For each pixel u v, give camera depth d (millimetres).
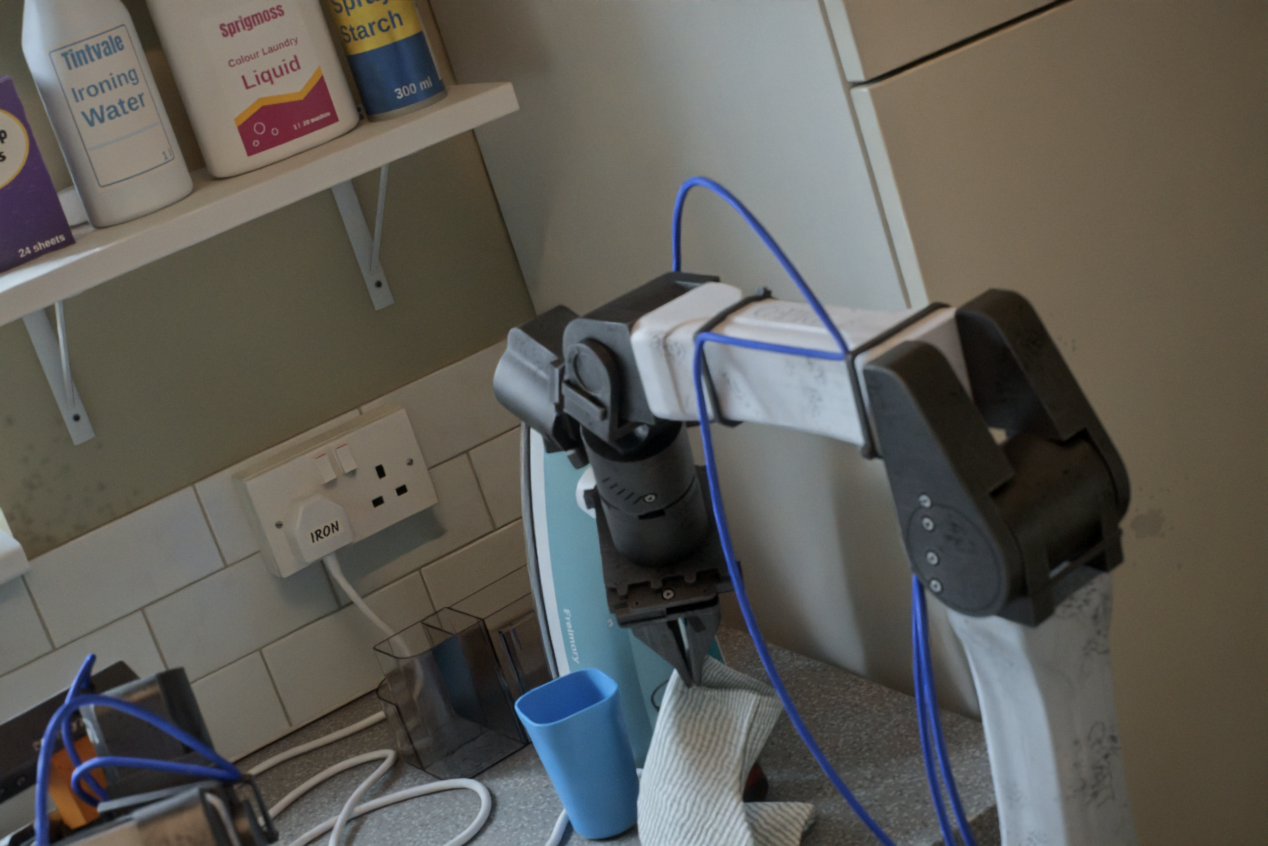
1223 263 1368
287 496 1629
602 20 1439
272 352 1652
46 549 1583
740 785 1266
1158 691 1390
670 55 1381
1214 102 1346
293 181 1432
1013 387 932
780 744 1418
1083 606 937
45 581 1578
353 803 1512
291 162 1467
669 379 1050
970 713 1413
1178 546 1381
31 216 1420
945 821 1010
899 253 1256
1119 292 1326
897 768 1337
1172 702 1398
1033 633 920
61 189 1553
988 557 896
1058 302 1302
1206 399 1376
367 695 1723
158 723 931
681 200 1057
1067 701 946
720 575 1192
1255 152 1370
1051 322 1301
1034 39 1266
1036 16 1266
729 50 1317
